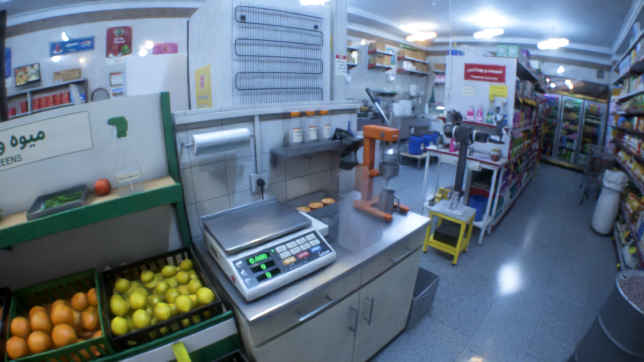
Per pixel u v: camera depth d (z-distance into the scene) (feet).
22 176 1.860
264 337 2.608
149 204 2.403
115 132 2.564
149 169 2.947
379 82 25.102
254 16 3.539
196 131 3.272
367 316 3.932
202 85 4.176
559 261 7.176
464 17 17.036
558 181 15.563
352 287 3.417
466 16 16.695
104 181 2.416
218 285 2.945
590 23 10.393
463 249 8.306
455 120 8.201
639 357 1.880
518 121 9.166
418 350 4.913
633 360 1.956
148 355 1.996
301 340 3.027
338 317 3.405
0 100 1.564
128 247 2.935
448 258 8.079
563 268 6.786
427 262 7.949
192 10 13.085
